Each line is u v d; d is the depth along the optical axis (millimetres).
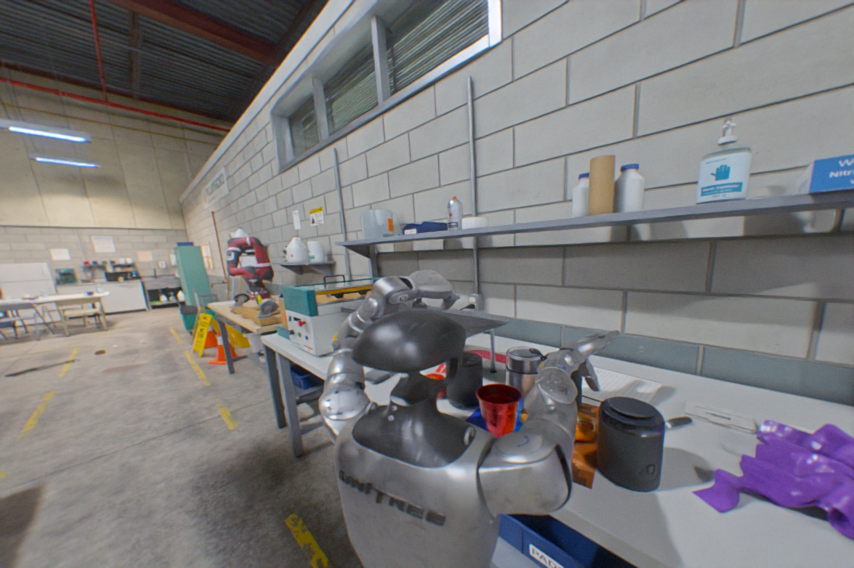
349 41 1787
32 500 1373
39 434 1911
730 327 823
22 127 4024
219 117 7664
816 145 670
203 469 1538
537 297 1206
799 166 692
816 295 709
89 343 4081
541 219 1137
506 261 1276
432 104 1399
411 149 1546
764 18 689
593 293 1055
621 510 441
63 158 5327
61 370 3065
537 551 851
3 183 5469
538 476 296
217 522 1224
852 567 354
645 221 776
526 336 1274
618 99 905
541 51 1031
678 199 851
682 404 726
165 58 5476
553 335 1188
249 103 7078
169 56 5421
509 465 304
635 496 465
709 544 387
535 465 298
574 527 444
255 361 2689
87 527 1222
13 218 5579
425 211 1557
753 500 450
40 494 1408
